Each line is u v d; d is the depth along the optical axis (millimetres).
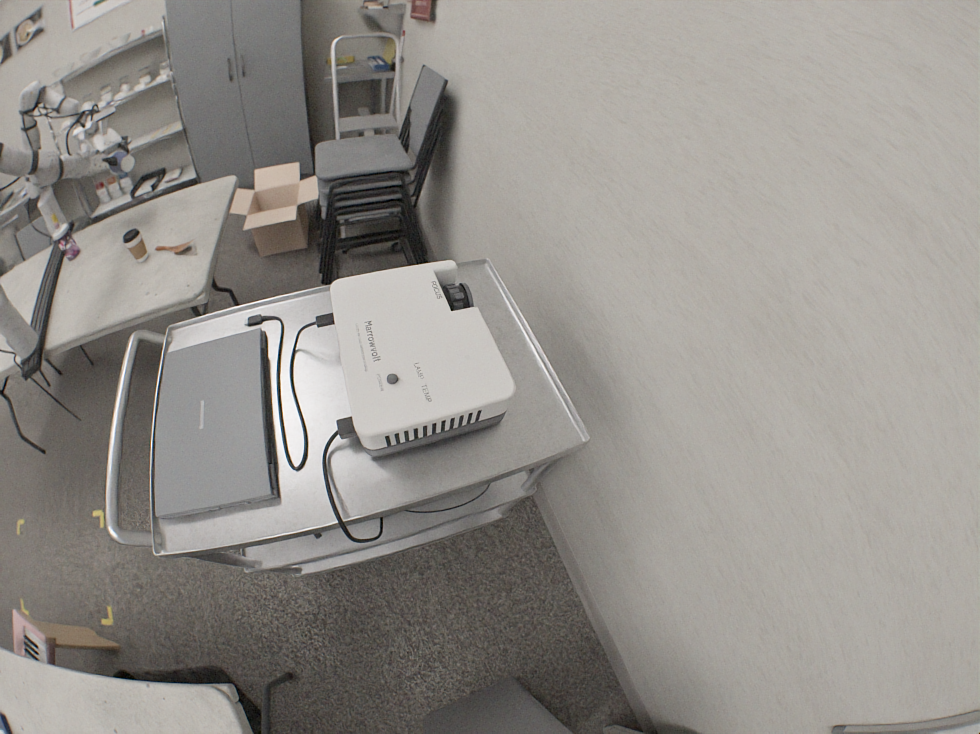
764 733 322
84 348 1271
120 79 1108
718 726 458
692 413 557
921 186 149
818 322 319
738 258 413
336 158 1235
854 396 282
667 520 654
